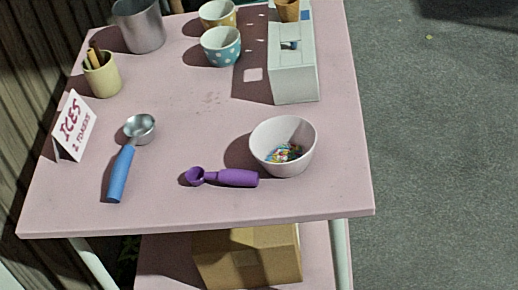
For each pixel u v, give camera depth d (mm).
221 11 1252
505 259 1604
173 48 1226
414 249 1697
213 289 1313
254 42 1191
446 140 1979
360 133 963
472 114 2044
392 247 1717
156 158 1001
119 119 1091
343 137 963
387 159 1966
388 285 1628
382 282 1639
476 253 1642
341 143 955
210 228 896
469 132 1986
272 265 1247
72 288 1445
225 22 1195
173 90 1124
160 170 979
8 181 1211
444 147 1958
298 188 903
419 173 1899
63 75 1547
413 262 1666
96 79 1105
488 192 1790
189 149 1003
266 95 1068
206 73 1144
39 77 1412
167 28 1286
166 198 933
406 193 1851
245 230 1236
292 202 886
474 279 1582
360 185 887
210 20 1186
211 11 1248
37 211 957
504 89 2106
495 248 1639
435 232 1725
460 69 2226
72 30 1624
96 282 1601
